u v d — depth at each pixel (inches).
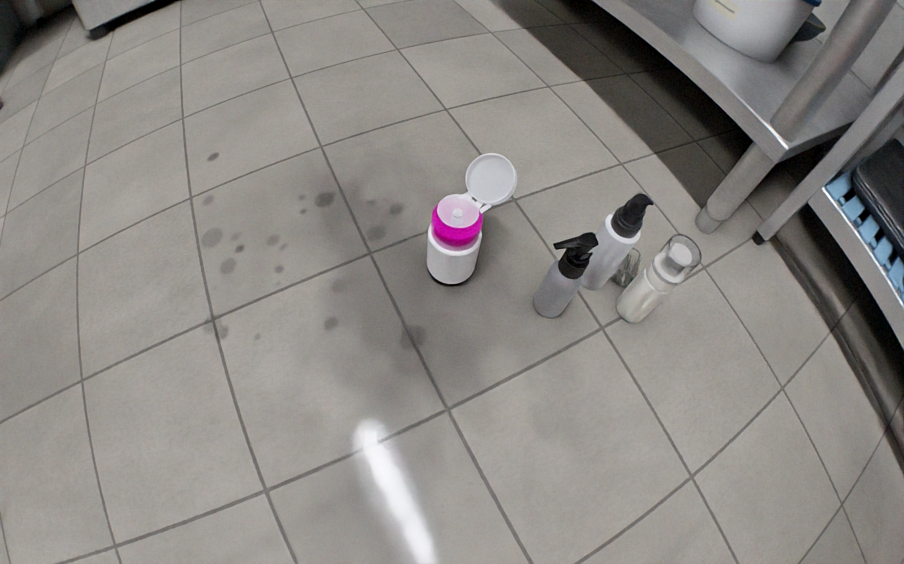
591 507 14.88
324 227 19.65
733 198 18.87
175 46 27.05
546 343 17.94
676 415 16.85
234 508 13.60
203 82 24.61
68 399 14.27
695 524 14.63
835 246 23.19
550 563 13.80
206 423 14.94
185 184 20.29
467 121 23.93
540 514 14.67
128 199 19.57
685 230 21.76
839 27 9.98
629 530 14.50
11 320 15.37
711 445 16.28
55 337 15.46
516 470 15.40
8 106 23.84
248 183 20.57
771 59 18.35
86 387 14.69
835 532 14.22
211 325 16.86
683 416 16.85
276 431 15.19
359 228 19.76
